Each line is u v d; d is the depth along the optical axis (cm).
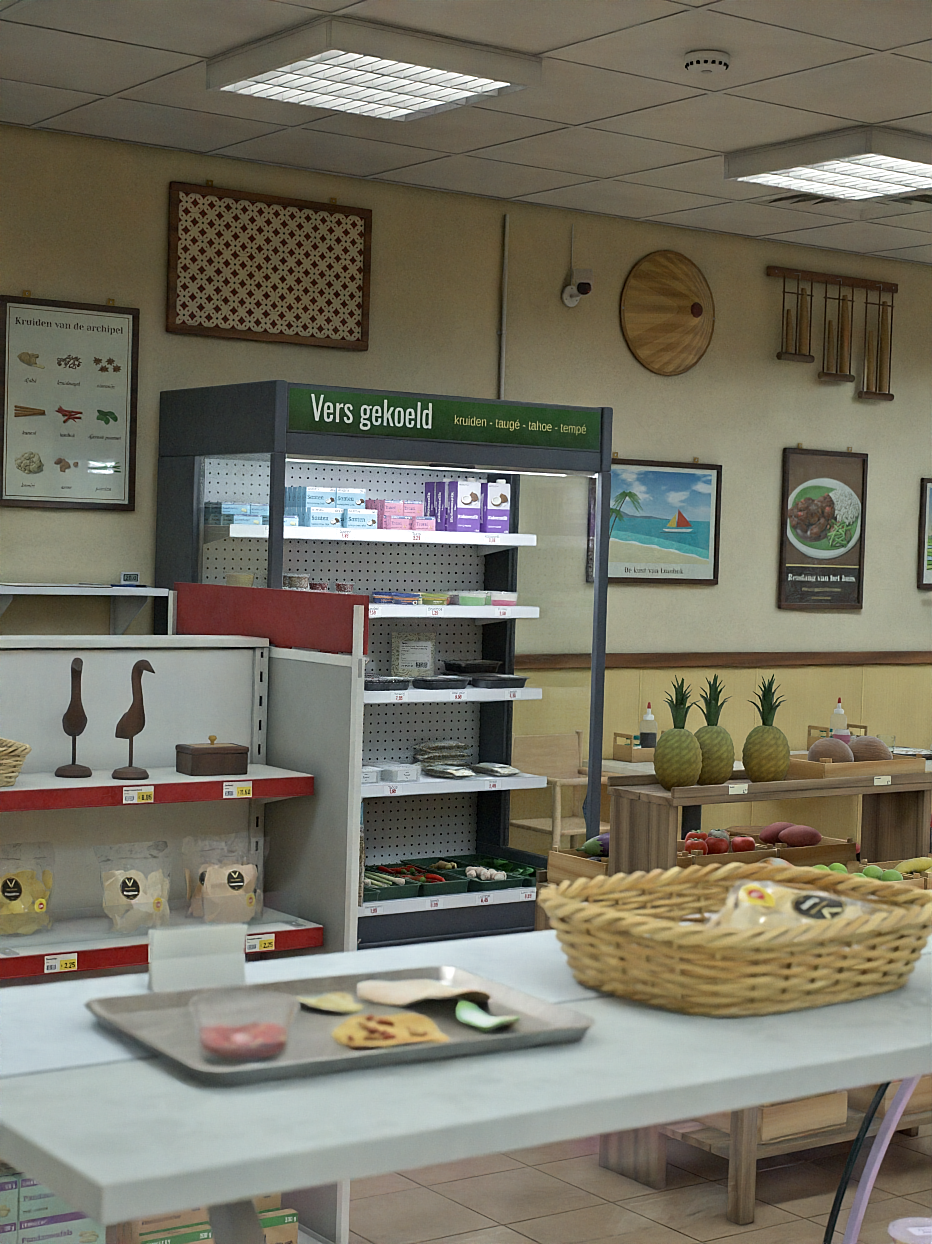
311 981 148.3
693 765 489.7
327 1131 114.7
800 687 818.9
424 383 707.3
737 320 790.2
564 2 459.7
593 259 747.8
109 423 637.8
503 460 631.5
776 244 800.2
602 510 653.9
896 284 835.3
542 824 714.2
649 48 499.3
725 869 171.5
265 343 670.2
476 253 717.4
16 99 580.8
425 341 706.7
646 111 569.2
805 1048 137.4
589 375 749.2
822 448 820.0
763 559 804.2
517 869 666.5
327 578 669.1
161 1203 106.3
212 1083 123.5
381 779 649.5
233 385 603.2
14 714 388.7
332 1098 121.6
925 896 161.2
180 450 630.6
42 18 488.4
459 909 627.6
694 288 760.8
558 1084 126.3
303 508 639.0
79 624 636.7
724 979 144.8
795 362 809.1
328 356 684.4
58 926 389.0
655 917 166.6
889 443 842.2
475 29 486.1
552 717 746.3
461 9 468.4
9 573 622.5
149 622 650.6
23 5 474.9
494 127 599.4
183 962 150.2
